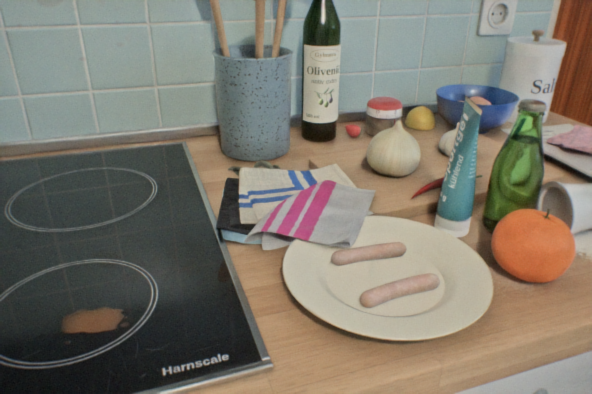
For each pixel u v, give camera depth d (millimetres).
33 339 395
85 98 771
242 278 481
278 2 736
